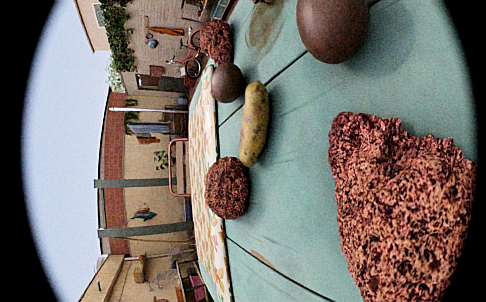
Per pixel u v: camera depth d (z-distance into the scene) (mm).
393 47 77
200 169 548
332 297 117
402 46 70
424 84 61
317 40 89
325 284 126
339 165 97
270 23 204
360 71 104
